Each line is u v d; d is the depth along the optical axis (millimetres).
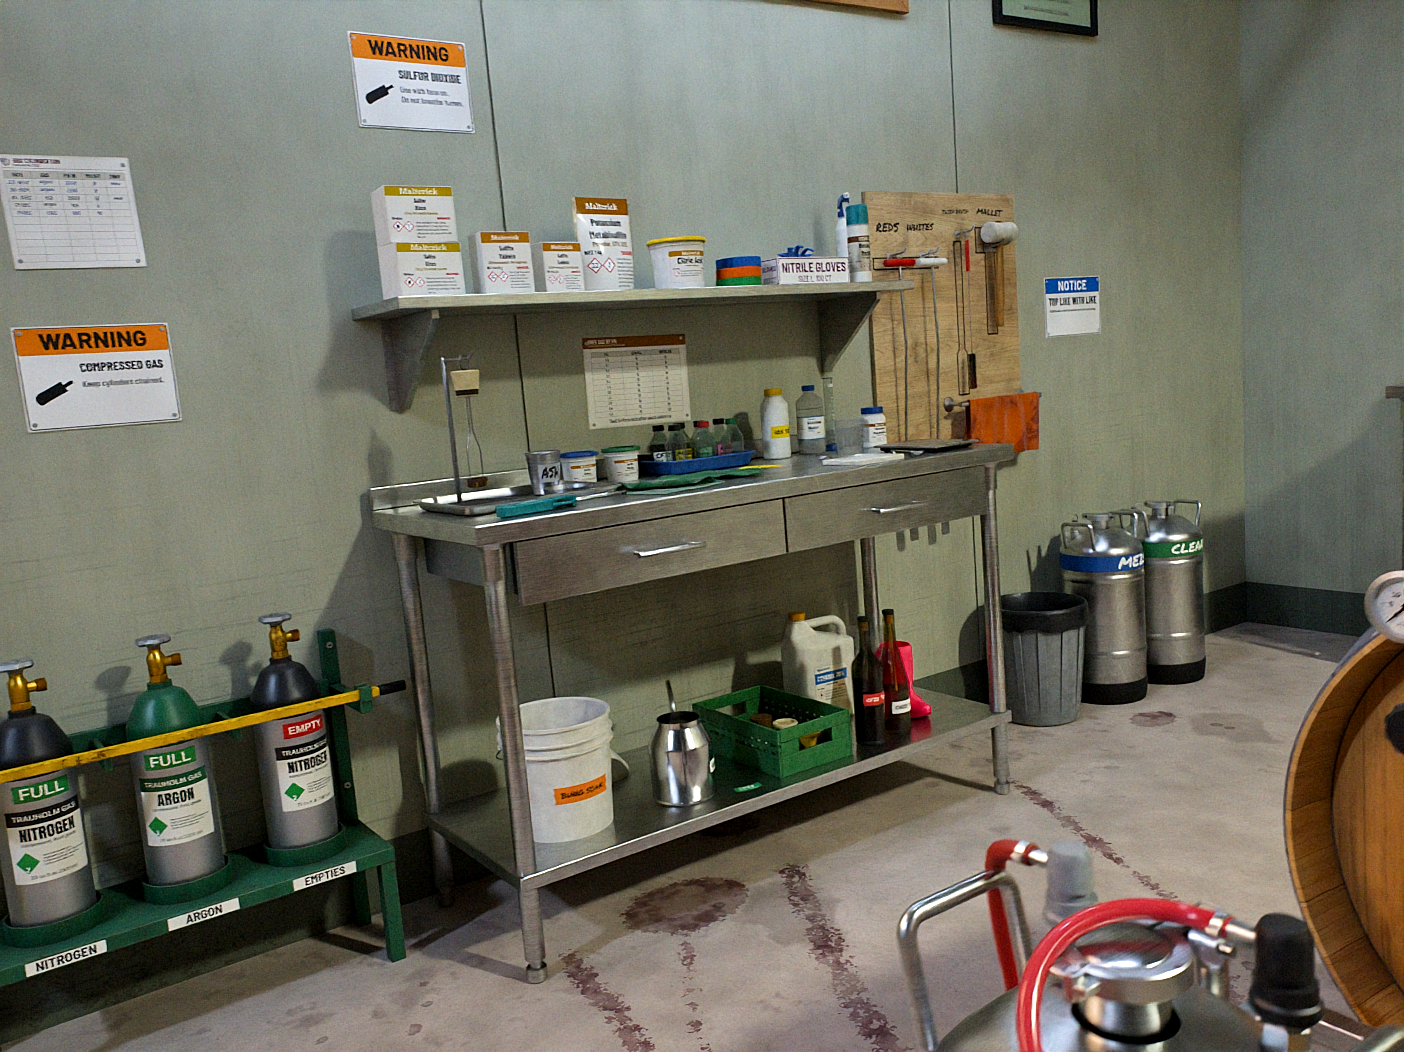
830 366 3215
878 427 3112
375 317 2444
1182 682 3821
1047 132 3713
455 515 2275
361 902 2553
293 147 2400
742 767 2713
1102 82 3848
